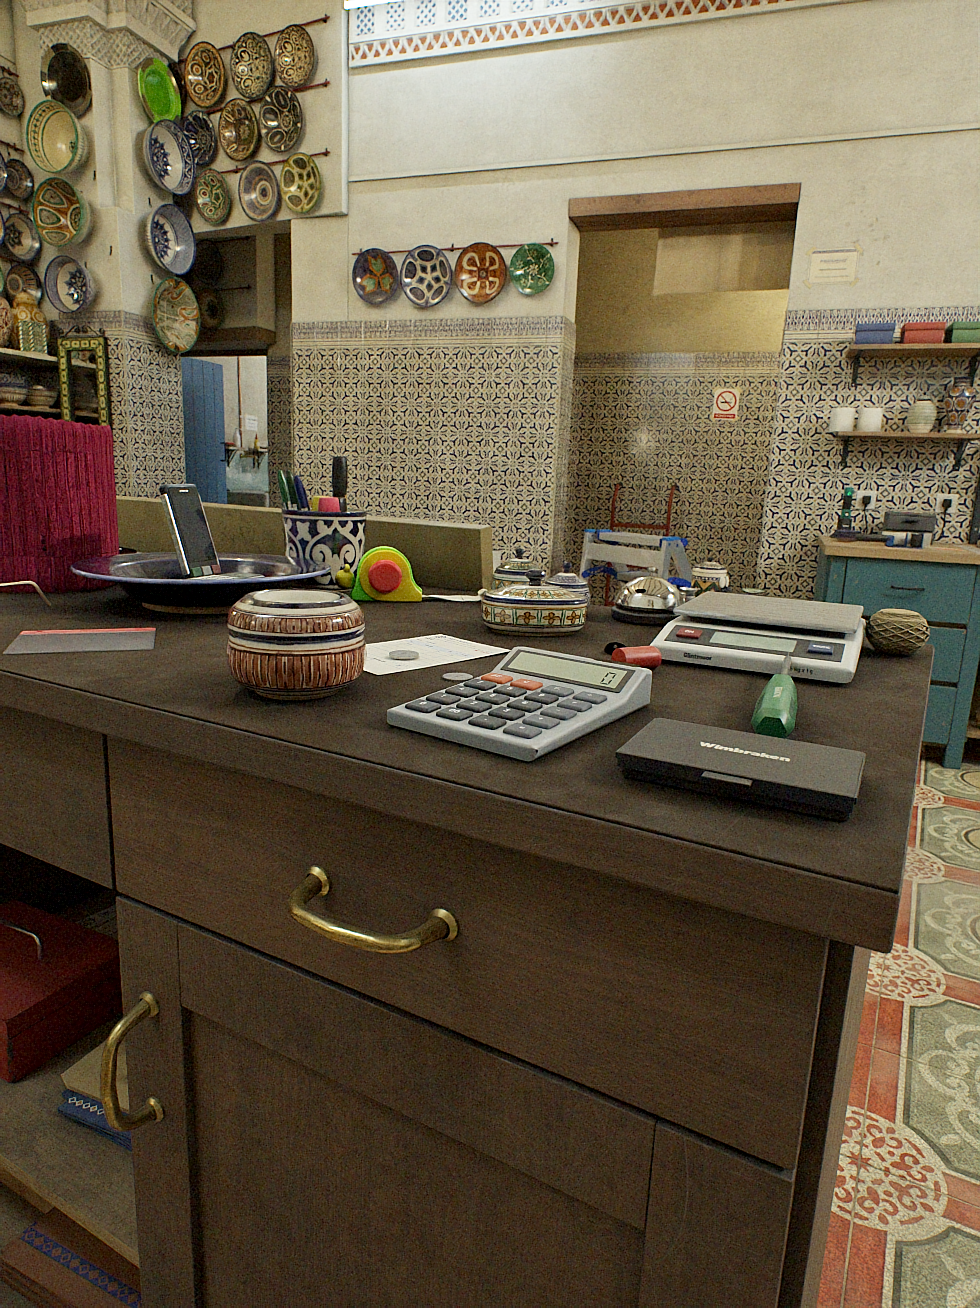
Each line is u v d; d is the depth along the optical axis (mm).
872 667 745
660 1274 450
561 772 449
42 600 923
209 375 7372
